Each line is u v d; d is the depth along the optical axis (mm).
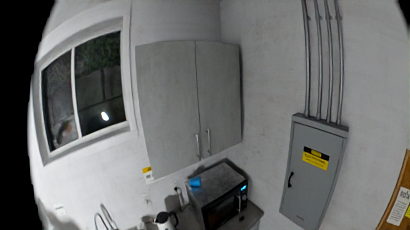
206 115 956
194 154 950
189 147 916
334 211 613
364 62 361
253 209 1252
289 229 968
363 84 395
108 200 800
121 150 863
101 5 477
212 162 1486
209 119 978
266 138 1053
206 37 1160
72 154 525
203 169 1426
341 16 392
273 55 844
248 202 1342
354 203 485
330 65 511
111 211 820
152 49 637
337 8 373
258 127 1104
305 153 689
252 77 1050
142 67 624
